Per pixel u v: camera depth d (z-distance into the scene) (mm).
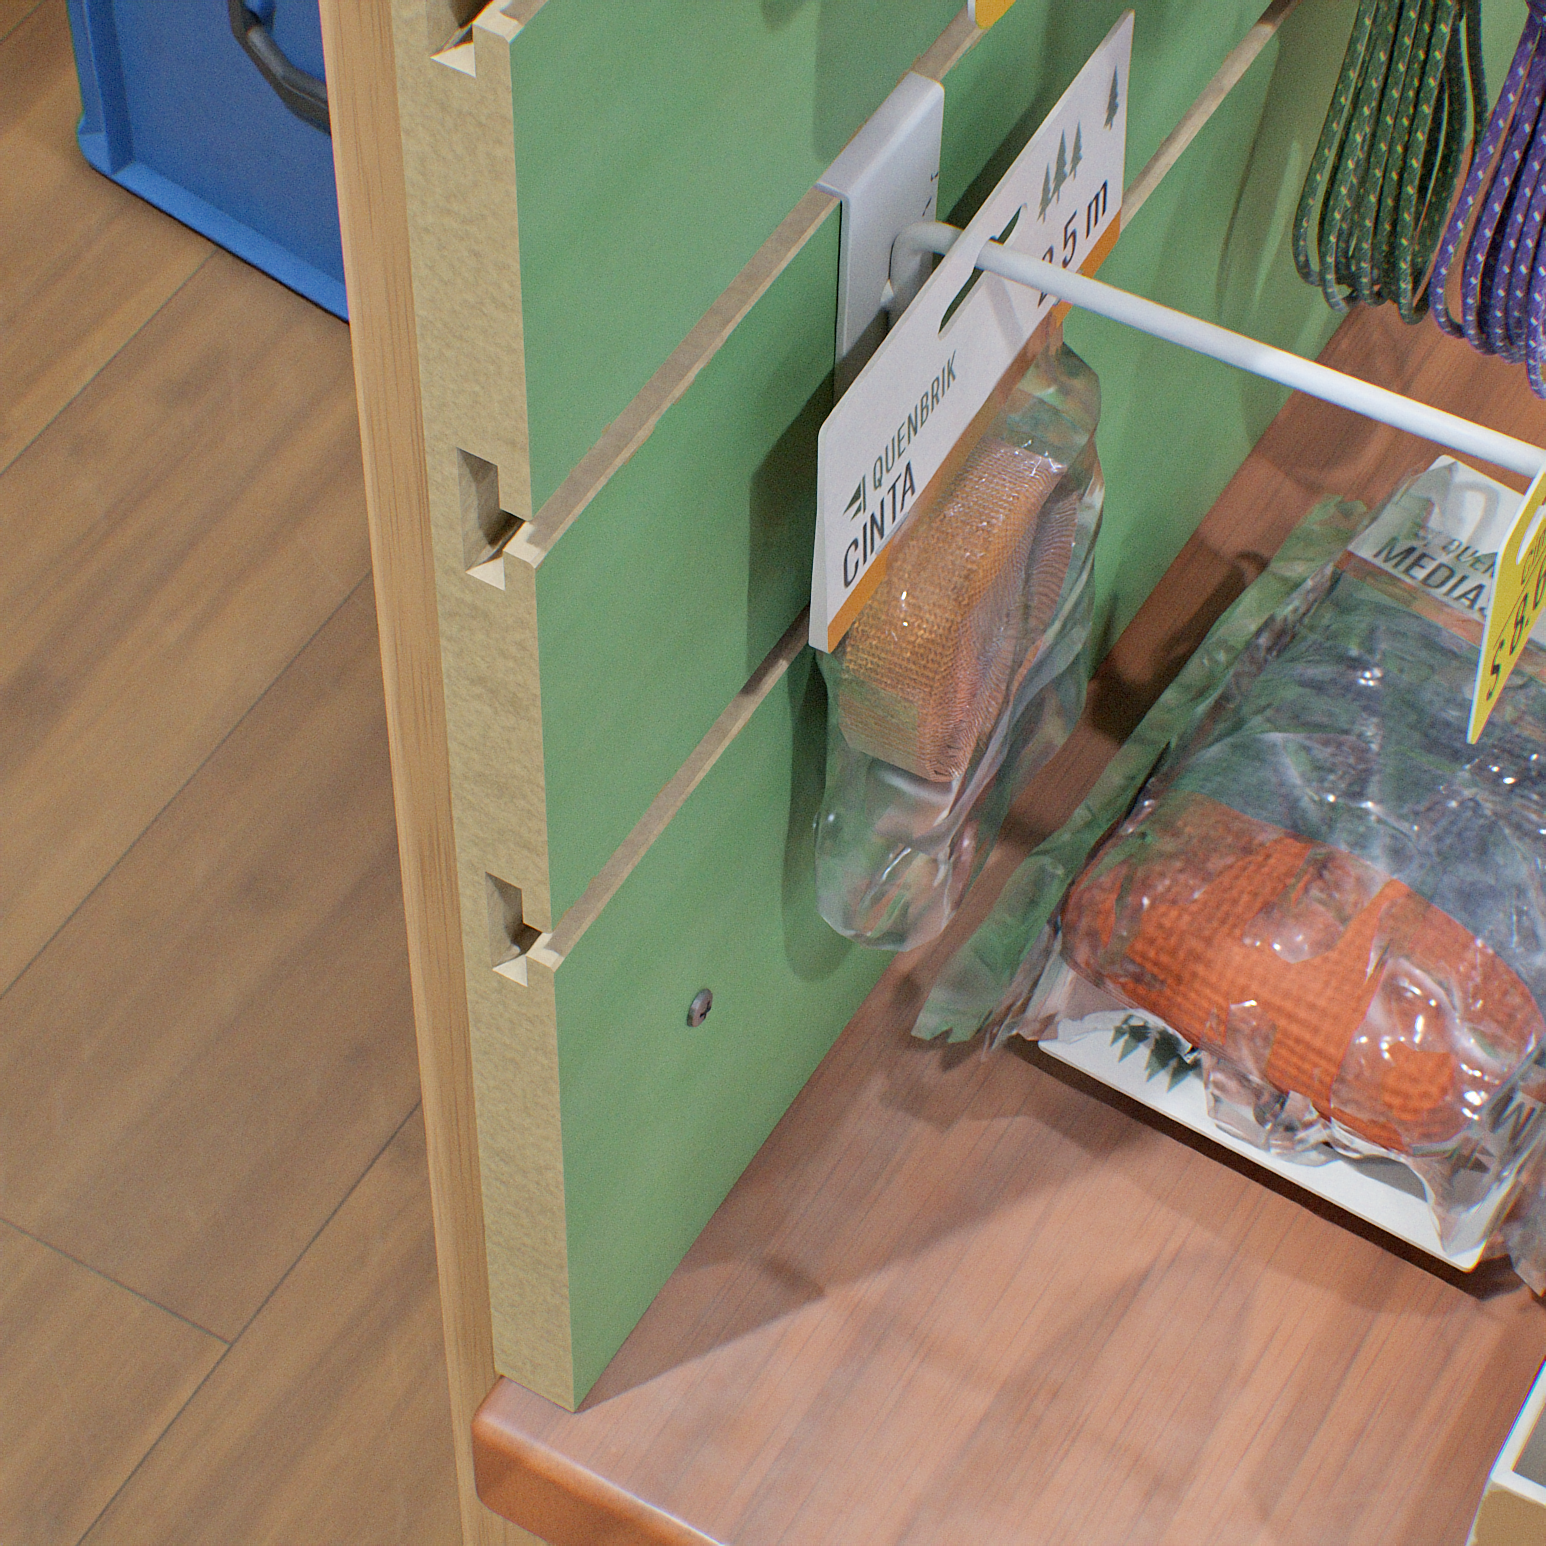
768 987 786
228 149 2097
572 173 554
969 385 678
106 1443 1709
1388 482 943
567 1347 771
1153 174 795
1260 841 804
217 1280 1758
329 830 1908
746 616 688
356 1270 1762
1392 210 801
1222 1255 814
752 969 773
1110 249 720
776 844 754
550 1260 750
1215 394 897
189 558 2010
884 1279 810
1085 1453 787
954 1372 797
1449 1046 777
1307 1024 779
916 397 656
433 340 573
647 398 619
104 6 2076
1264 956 785
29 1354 1735
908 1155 828
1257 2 803
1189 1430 790
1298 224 809
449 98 535
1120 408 836
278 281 2128
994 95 690
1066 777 888
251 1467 1703
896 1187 823
